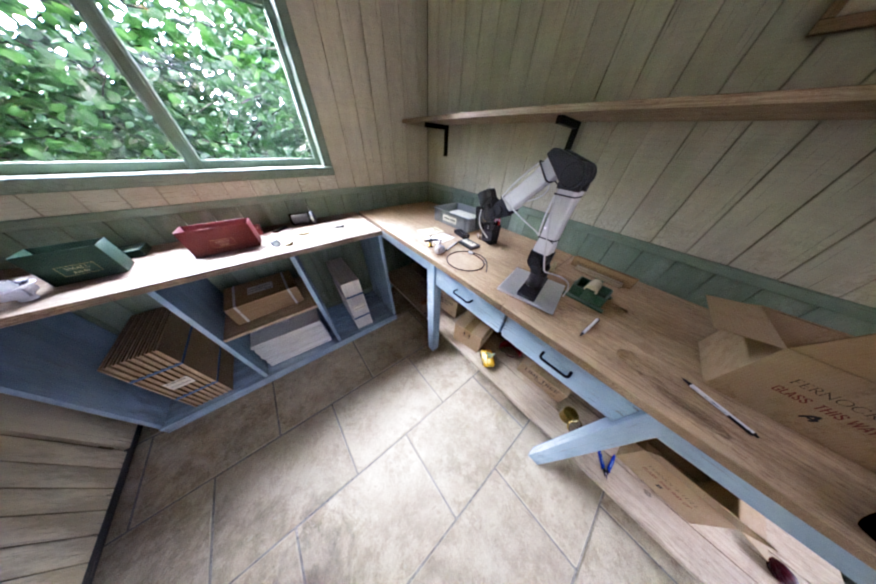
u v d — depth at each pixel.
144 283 0.626
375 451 0.953
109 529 0.687
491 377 1.064
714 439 0.350
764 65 0.441
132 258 0.749
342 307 1.687
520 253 0.961
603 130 0.708
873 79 0.366
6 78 0.891
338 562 0.677
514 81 0.857
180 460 0.863
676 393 0.421
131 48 0.900
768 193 0.506
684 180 0.611
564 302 0.667
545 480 0.896
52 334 0.699
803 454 0.333
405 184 1.510
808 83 0.413
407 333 1.577
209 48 1.134
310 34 0.814
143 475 0.814
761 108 0.387
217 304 1.007
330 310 1.650
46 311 0.515
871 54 0.359
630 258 0.810
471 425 1.075
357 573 0.661
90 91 0.917
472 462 0.942
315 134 1.011
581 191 0.483
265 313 1.042
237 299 0.972
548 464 0.945
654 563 0.704
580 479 0.902
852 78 0.379
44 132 0.905
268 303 1.026
